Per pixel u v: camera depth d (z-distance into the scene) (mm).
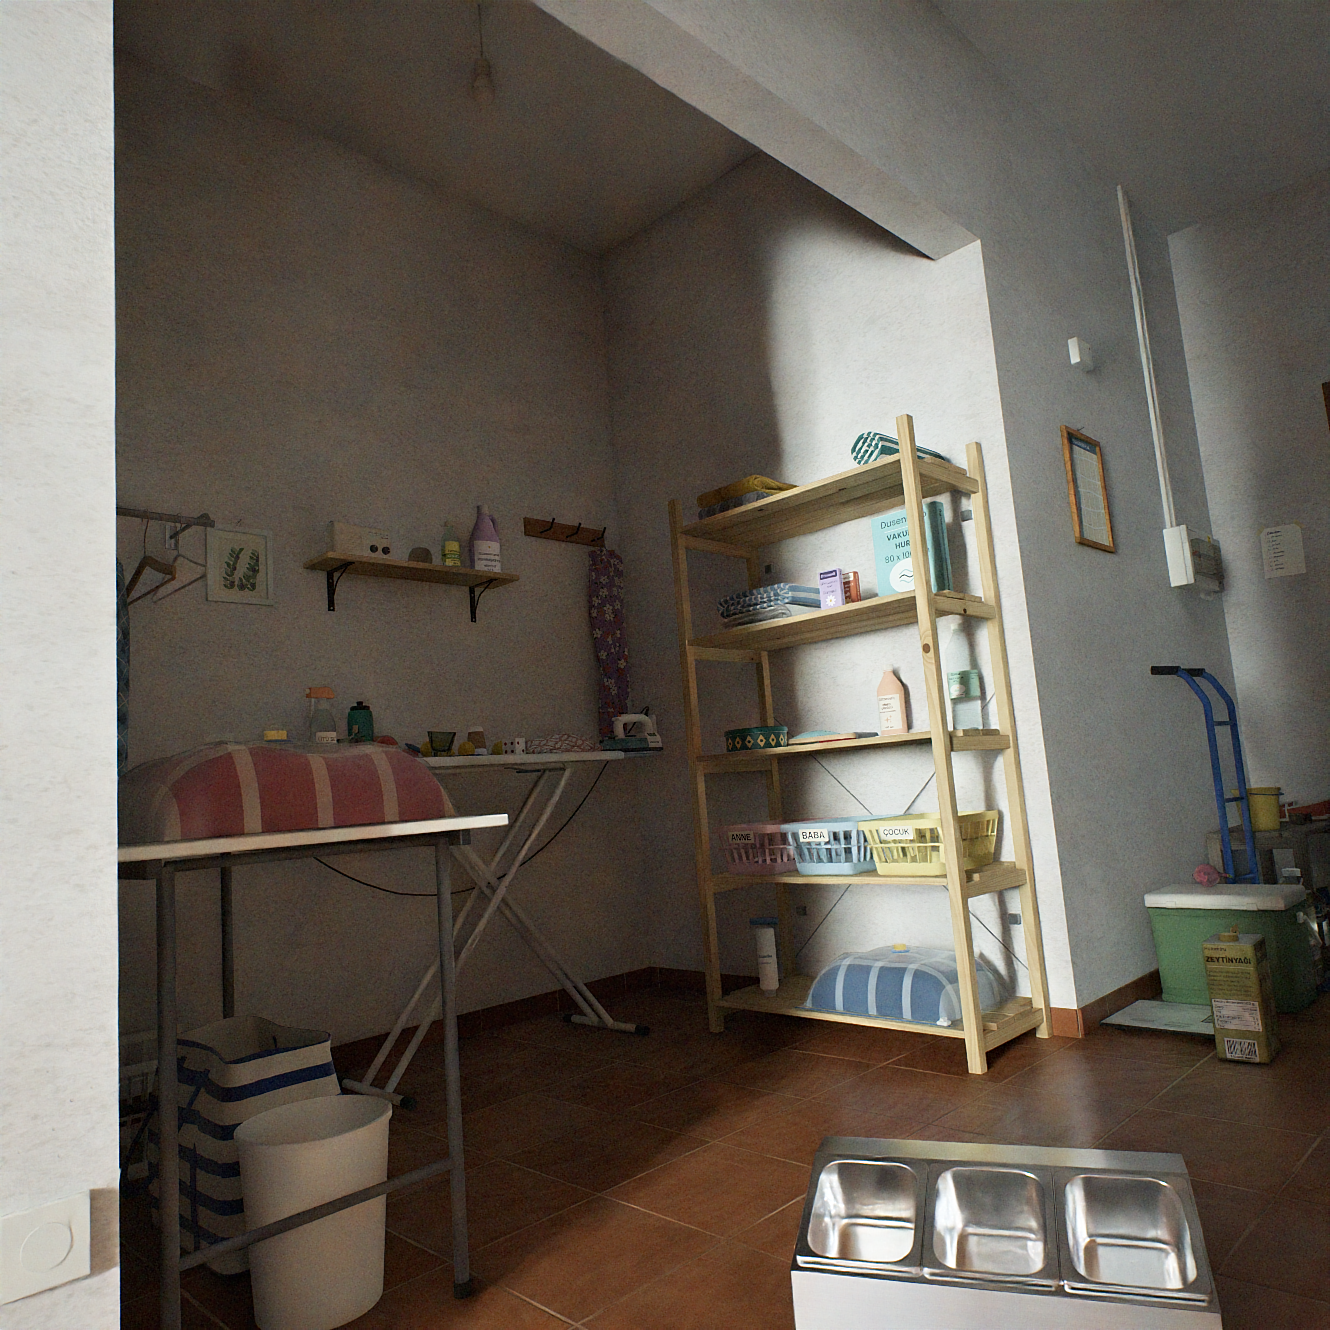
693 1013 3344
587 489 4025
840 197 2725
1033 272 3266
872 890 3183
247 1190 1493
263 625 2988
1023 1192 1339
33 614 1073
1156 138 3752
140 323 2861
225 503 2960
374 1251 1529
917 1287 1214
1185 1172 1285
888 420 3205
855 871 2801
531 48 3061
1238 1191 1689
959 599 2734
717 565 3716
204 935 2742
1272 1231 1541
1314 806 3752
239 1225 1654
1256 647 4153
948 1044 2728
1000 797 2886
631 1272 1570
